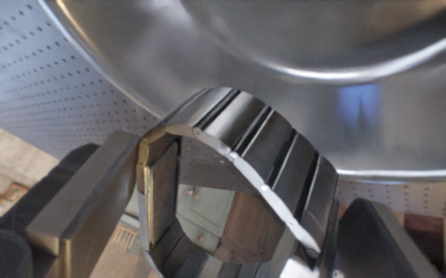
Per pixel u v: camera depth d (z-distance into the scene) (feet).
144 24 0.604
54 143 2.811
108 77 0.630
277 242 11.844
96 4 0.521
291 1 0.574
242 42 0.709
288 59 0.713
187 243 0.372
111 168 0.185
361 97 0.671
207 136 0.177
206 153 1.757
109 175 0.178
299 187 0.189
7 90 1.907
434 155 0.565
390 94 0.631
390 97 0.630
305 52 0.677
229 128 0.184
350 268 0.233
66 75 1.435
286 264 0.182
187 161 2.000
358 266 0.224
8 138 3.550
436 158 0.562
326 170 0.219
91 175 0.174
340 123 0.694
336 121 0.698
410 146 0.598
